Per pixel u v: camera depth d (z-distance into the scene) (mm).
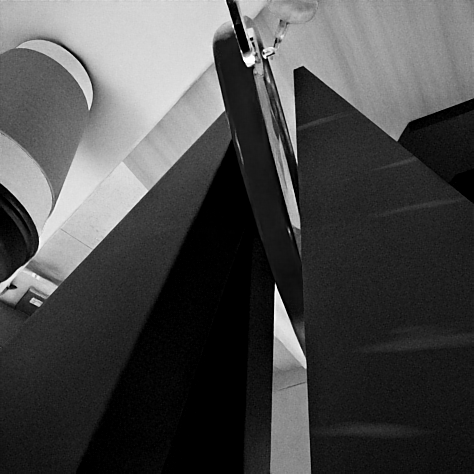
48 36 225
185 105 281
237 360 56
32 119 188
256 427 57
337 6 223
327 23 229
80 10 212
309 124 51
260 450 57
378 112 260
